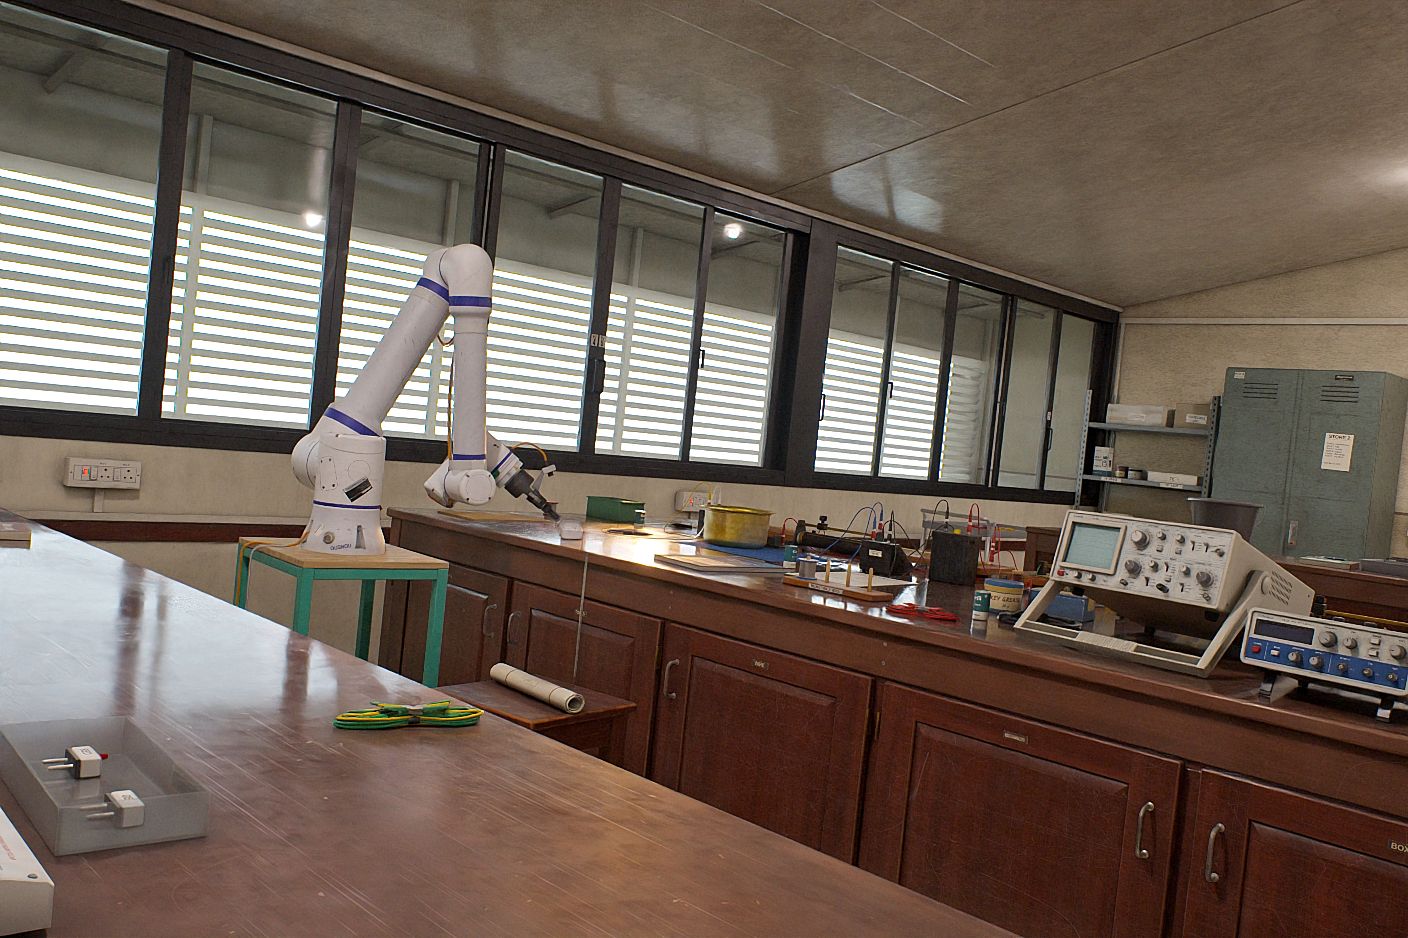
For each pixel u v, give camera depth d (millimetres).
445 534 3555
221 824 889
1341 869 1756
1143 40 4340
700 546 3505
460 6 3919
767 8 4006
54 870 777
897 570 3263
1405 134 5350
